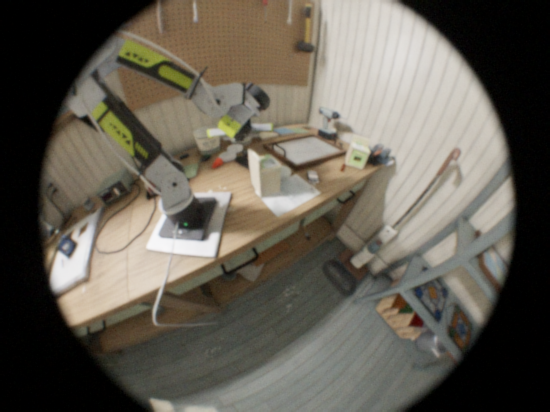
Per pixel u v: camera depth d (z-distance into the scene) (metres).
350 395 0.419
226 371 0.560
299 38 0.513
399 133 0.546
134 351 0.475
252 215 0.382
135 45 0.062
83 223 0.278
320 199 0.433
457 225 0.381
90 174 0.369
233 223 0.361
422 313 0.401
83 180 0.348
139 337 0.469
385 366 0.516
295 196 0.436
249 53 0.487
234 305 0.889
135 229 0.322
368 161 0.643
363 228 1.039
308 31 0.461
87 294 0.155
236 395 0.447
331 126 0.903
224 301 0.746
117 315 0.216
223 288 0.801
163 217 0.348
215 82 0.520
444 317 0.346
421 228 0.613
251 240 0.332
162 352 0.551
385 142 0.639
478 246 0.180
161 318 0.599
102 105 0.082
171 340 0.633
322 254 1.198
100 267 0.218
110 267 0.228
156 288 0.228
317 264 1.135
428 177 0.499
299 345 0.714
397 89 0.433
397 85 0.421
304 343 0.722
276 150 0.600
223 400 0.407
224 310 0.837
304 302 0.925
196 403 0.350
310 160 0.551
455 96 0.224
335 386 0.487
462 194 0.356
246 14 0.316
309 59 0.647
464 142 0.278
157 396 0.295
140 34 0.172
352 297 0.931
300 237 1.086
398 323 0.592
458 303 0.363
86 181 0.364
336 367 0.584
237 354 0.653
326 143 0.726
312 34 0.513
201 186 0.459
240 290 0.803
